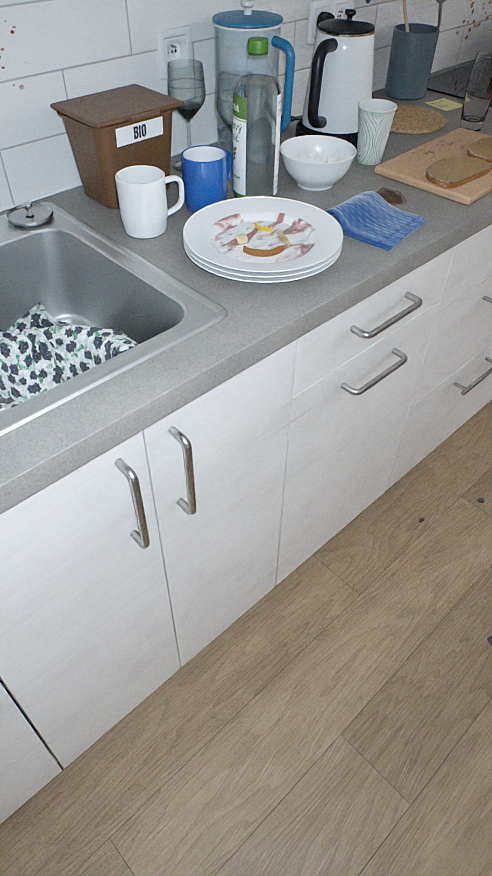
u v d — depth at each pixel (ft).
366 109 3.887
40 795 4.040
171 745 4.269
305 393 3.417
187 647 4.196
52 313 3.735
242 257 3.073
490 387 6.121
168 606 3.645
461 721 4.402
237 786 4.088
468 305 4.465
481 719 4.413
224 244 3.169
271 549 4.316
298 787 4.087
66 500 2.467
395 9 5.018
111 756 4.215
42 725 3.338
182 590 3.662
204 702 4.483
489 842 3.872
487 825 3.939
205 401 2.779
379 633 4.883
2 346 2.951
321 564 5.342
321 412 3.693
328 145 3.951
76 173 3.810
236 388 2.900
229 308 2.878
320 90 3.988
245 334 2.729
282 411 3.342
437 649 4.791
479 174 3.858
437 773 4.155
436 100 5.178
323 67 3.902
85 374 2.505
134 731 4.334
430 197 3.787
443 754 4.242
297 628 4.908
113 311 3.456
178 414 2.687
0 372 2.895
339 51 3.967
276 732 4.337
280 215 3.362
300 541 4.645
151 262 3.182
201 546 3.527
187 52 3.874
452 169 3.877
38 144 3.545
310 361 3.262
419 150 4.213
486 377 5.824
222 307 2.863
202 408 2.792
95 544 2.774
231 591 4.212
